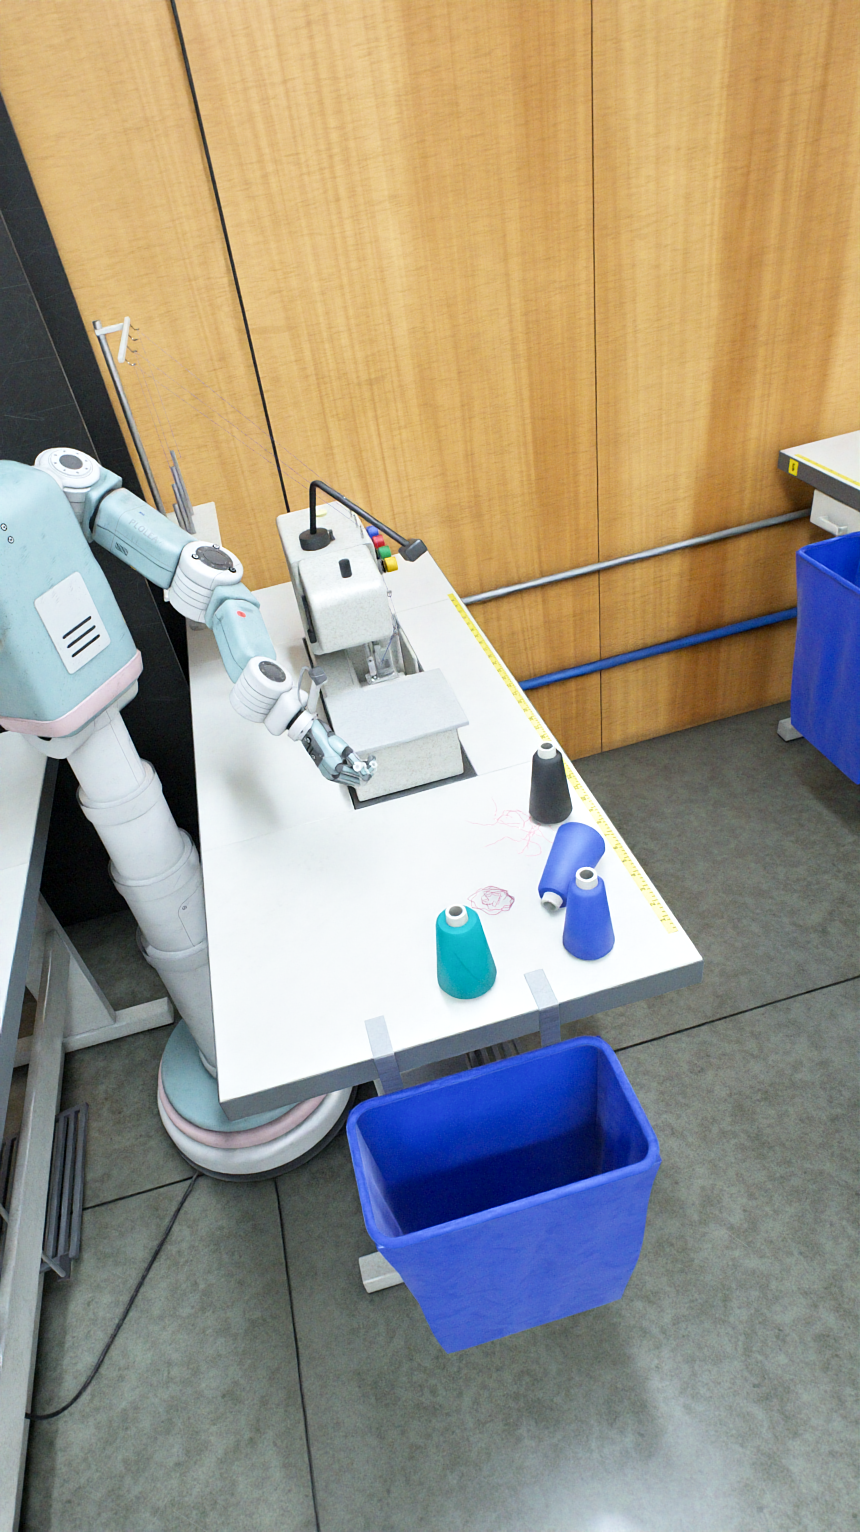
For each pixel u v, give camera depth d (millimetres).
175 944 1366
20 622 973
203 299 1538
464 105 1450
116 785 1186
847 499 1731
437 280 1601
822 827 2039
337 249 1536
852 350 1856
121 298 1510
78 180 1399
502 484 1868
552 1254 932
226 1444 1285
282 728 992
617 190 1576
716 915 1893
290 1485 1233
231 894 1103
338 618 1155
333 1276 1445
